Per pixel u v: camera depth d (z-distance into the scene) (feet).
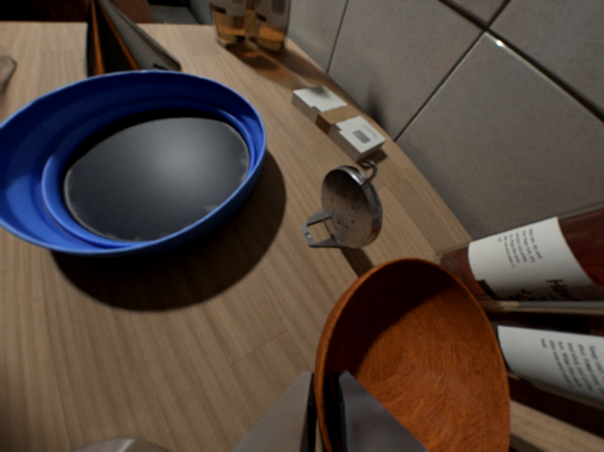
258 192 0.483
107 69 0.442
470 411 0.267
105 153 0.398
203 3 2.120
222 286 0.367
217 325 0.333
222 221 0.390
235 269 0.388
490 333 0.292
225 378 0.299
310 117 0.666
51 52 0.502
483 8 0.402
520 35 0.373
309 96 0.660
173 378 0.278
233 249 0.405
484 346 0.297
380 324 0.393
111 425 0.230
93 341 0.266
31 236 0.227
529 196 0.492
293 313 0.382
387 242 0.525
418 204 0.635
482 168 0.574
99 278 0.306
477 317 0.311
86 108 0.387
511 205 0.541
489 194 0.587
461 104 0.545
